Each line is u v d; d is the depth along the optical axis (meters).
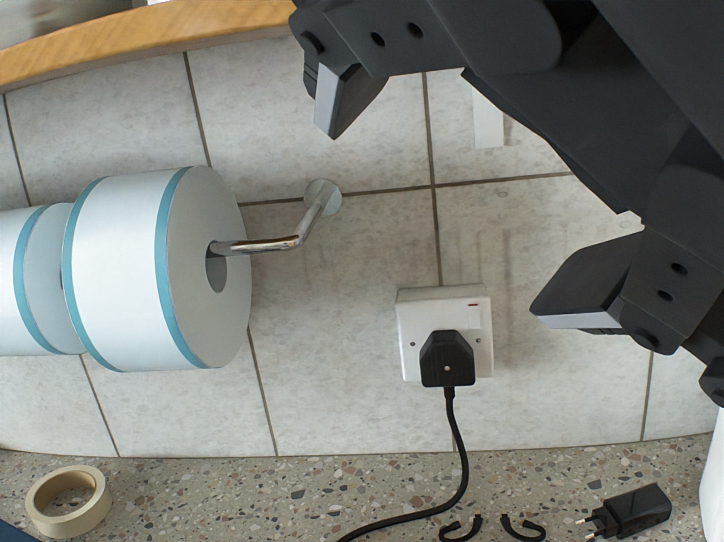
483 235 0.516
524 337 0.553
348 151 0.500
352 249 0.536
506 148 0.484
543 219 0.504
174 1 0.248
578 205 0.496
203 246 0.403
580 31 0.051
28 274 0.386
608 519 0.475
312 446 0.636
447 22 0.058
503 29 0.053
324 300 0.561
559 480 0.558
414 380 0.546
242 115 0.498
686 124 0.055
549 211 0.501
